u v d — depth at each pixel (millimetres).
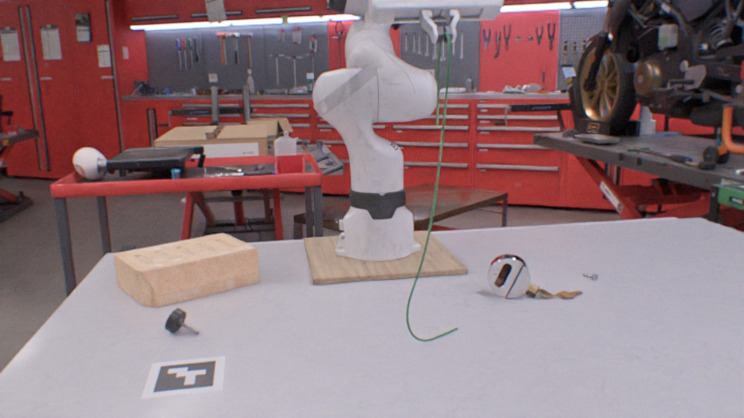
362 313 1035
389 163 1254
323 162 3159
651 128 3802
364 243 1282
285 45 6307
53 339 956
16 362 881
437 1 905
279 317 1025
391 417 723
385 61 1285
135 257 1158
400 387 791
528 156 5223
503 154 5294
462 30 5647
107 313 1057
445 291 1131
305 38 6213
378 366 848
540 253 1352
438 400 758
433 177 5558
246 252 1193
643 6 3106
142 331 979
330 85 1220
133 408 753
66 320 1030
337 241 1431
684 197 3280
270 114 5983
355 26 1417
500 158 5310
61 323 1017
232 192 4429
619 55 3505
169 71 6871
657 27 2996
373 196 1259
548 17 5367
